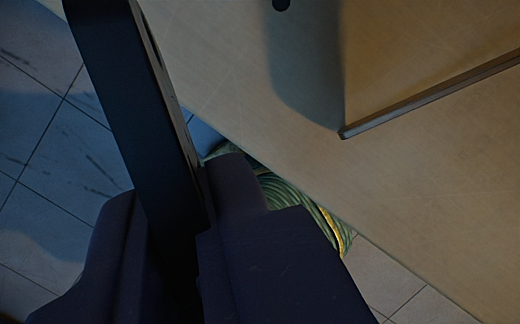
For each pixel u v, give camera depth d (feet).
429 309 4.225
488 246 0.683
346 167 0.632
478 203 0.653
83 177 3.710
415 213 0.662
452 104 0.592
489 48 0.561
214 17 0.551
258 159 0.632
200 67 0.577
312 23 0.552
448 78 0.577
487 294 0.722
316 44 0.563
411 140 0.614
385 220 0.667
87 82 3.374
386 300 4.190
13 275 4.147
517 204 0.652
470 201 0.651
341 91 0.587
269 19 0.551
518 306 0.731
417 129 0.607
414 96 0.551
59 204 3.822
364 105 0.594
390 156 0.624
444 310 4.227
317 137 0.614
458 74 0.575
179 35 0.561
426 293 4.147
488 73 0.496
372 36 0.557
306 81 0.582
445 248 0.686
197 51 0.569
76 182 3.730
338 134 0.592
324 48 0.564
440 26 0.551
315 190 0.649
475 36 0.555
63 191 3.768
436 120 0.601
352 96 0.590
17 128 3.539
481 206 0.655
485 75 0.498
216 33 0.559
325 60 0.571
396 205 0.656
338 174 0.637
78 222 3.893
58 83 3.382
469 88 0.582
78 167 3.672
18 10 3.167
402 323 4.303
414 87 0.583
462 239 0.679
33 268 4.110
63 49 3.275
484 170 0.631
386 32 0.555
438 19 0.547
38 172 3.698
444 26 0.551
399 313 4.252
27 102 3.448
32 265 4.096
